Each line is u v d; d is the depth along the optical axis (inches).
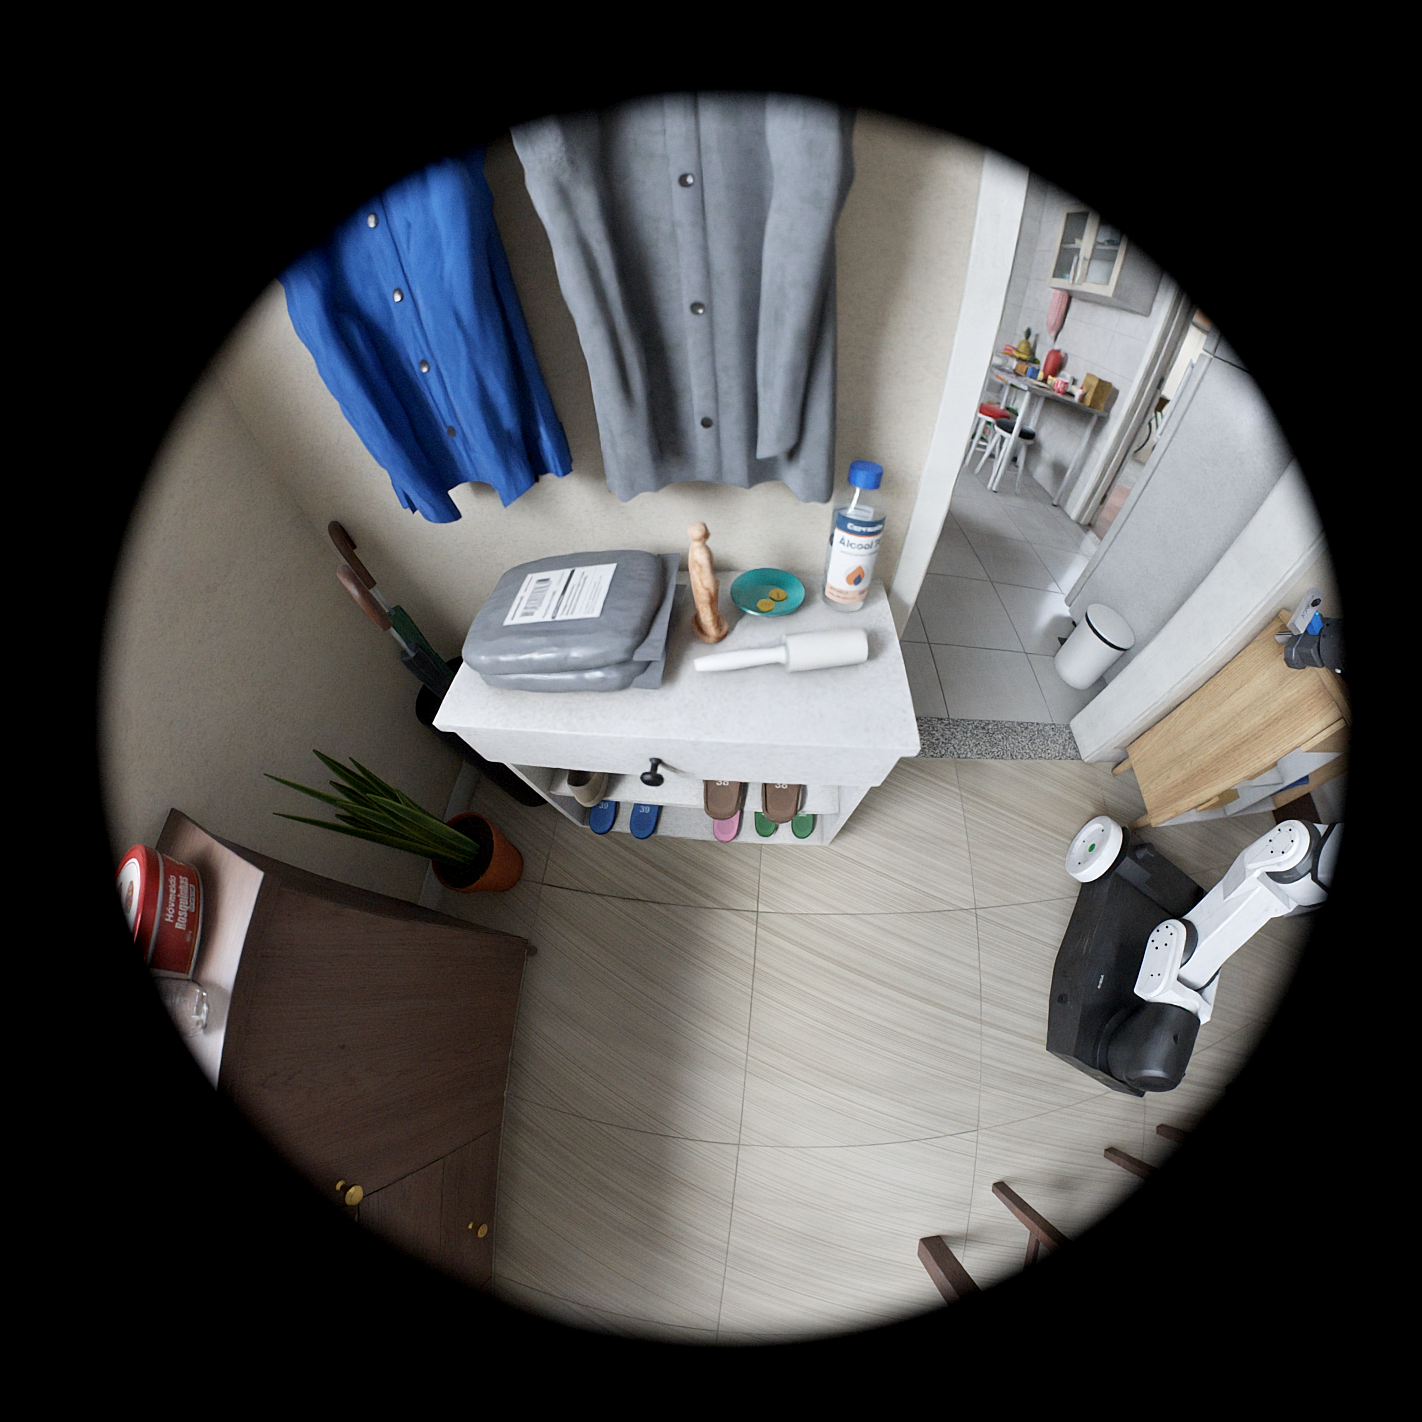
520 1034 30.31
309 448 15.33
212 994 6.30
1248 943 23.45
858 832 40.59
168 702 11.09
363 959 14.00
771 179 6.16
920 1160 21.61
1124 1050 17.42
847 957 33.77
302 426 13.91
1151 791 32.52
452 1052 18.74
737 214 7.08
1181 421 24.51
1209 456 22.09
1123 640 38.98
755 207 6.98
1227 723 22.33
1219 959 15.76
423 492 14.47
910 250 8.76
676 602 22.01
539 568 20.50
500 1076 23.08
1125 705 34.62
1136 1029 17.70
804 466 14.79
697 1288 15.30
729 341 10.97
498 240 7.71
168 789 10.94
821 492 15.64
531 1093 26.96
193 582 11.91
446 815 39.86
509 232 8.39
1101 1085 21.36
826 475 14.94
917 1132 23.34
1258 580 15.91
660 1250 17.93
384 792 24.69
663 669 19.39
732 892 38.14
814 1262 16.56
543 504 21.25
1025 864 36.40
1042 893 34.34
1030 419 83.98
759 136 4.83
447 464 14.86
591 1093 27.36
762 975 33.51
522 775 28.00
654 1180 22.44
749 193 6.53
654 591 19.04
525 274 10.18
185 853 9.43
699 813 38.96
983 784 42.14
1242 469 18.25
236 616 15.56
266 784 18.60
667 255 8.43
